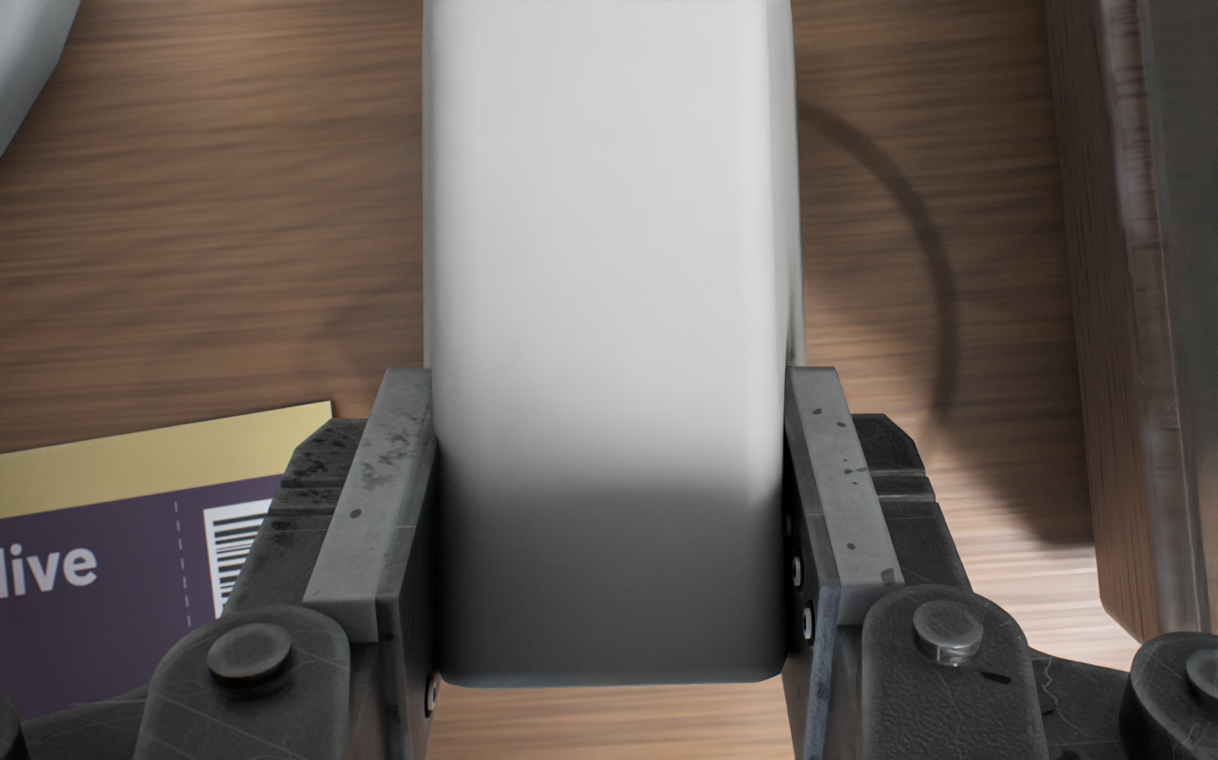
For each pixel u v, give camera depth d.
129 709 0.080
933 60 0.238
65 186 0.240
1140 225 0.174
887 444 0.117
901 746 0.076
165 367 0.236
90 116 0.241
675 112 0.105
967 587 0.098
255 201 0.239
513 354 0.104
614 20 0.106
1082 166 0.198
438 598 0.104
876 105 0.237
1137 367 0.175
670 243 0.104
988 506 0.230
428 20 0.125
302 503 0.102
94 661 0.231
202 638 0.080
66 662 0.231
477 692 0.229
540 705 0.229
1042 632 0.228
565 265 0.104
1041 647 0.228
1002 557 0.229
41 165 0.240
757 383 0.103
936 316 0.233
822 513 0.099
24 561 0.233
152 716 0.074
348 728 0.074
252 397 0.235
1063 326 0.233
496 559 0.102
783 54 0.152
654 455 0.103
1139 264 0.174
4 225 0.239
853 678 0.088
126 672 0.231
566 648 0.101
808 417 0.113
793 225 0.171
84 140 0.240
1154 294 0.173
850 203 0.236
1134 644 0.227
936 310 0.234
